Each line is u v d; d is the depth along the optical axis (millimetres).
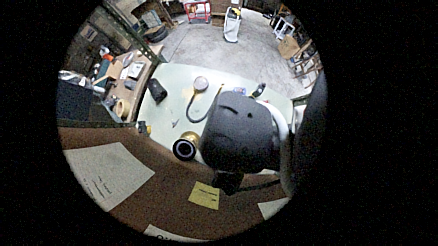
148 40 1753
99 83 580
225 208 72
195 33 1479
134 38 217
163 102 380
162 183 131
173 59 1440
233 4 635
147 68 403
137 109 480
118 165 111
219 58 1225
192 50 1381
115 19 89
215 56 1248
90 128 135
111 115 385
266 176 174
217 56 1240
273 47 974
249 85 301
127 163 138
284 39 593
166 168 196
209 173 223
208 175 210
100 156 91
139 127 308
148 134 373
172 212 57
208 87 343
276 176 147
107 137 174
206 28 1450
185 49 1426
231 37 1111
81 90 102
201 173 216
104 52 373
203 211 68
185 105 352
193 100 348
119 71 509
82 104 114
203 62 1277
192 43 1422
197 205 85
